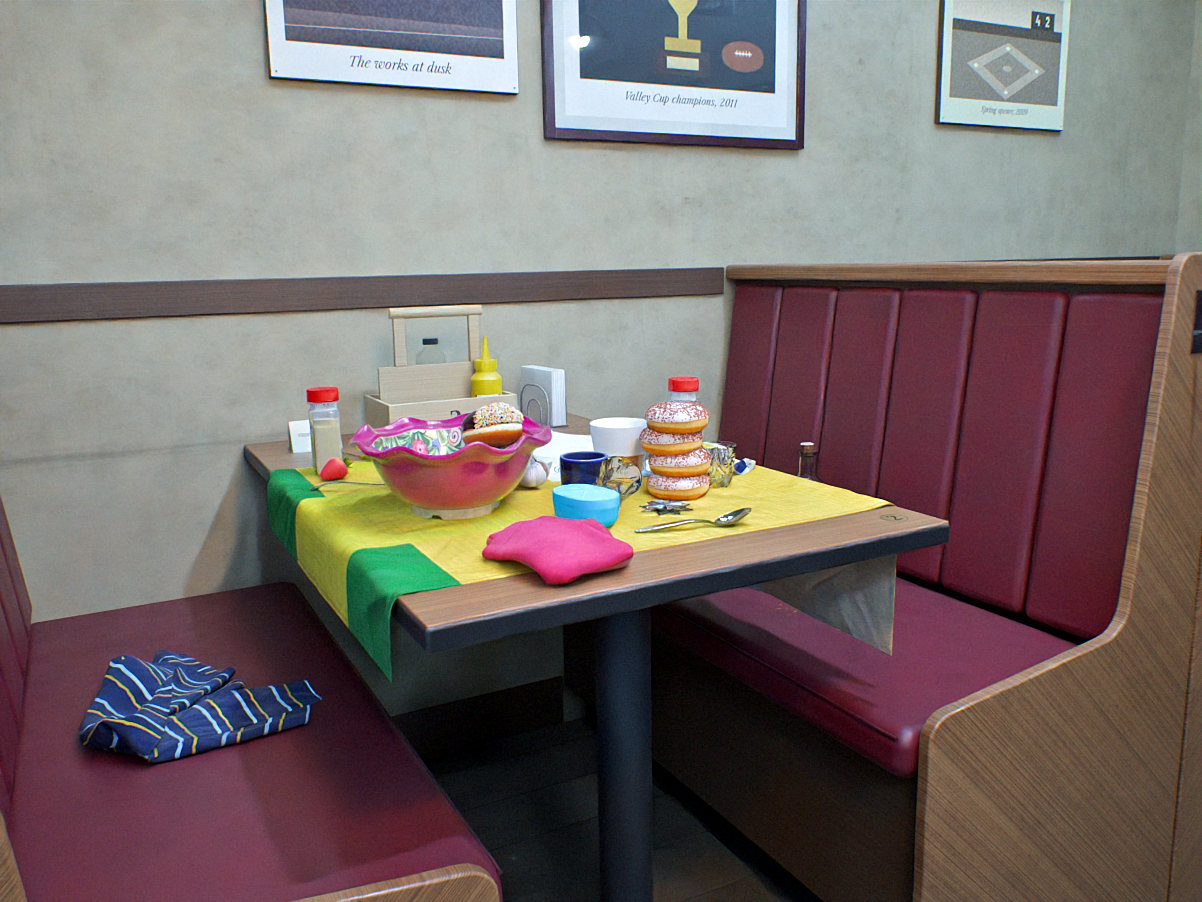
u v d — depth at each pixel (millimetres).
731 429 2320
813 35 2362
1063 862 1414
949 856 1287
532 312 2117
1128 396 1455
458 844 1034
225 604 1783
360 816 1090
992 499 1664
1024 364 1614
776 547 1139
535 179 2075
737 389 2303
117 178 1703
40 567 1736
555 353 2158
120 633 1651
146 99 1706
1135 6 2902
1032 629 1591
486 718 2205
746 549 1133
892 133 2527
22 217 1645
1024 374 1614
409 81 1900
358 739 1267
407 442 1394
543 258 2111
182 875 990
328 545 1232
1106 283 1478
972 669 1443
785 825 1567
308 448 1779
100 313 1715
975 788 1292
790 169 2389
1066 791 1391
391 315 1806
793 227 2420
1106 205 2974
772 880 1711
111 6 1661
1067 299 1563
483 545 1166
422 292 1986
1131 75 2940
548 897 1677
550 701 2279
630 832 1322
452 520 1279
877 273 1891
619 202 2179
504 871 1751
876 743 1293
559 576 1003
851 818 1422
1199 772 1557
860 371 1947
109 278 1720
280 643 1593
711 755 1743
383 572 1066
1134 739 1454
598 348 2208
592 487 1261
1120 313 1469
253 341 1851
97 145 1681
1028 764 1339
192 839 1052
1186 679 1498
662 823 1890
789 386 2137
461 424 1352
